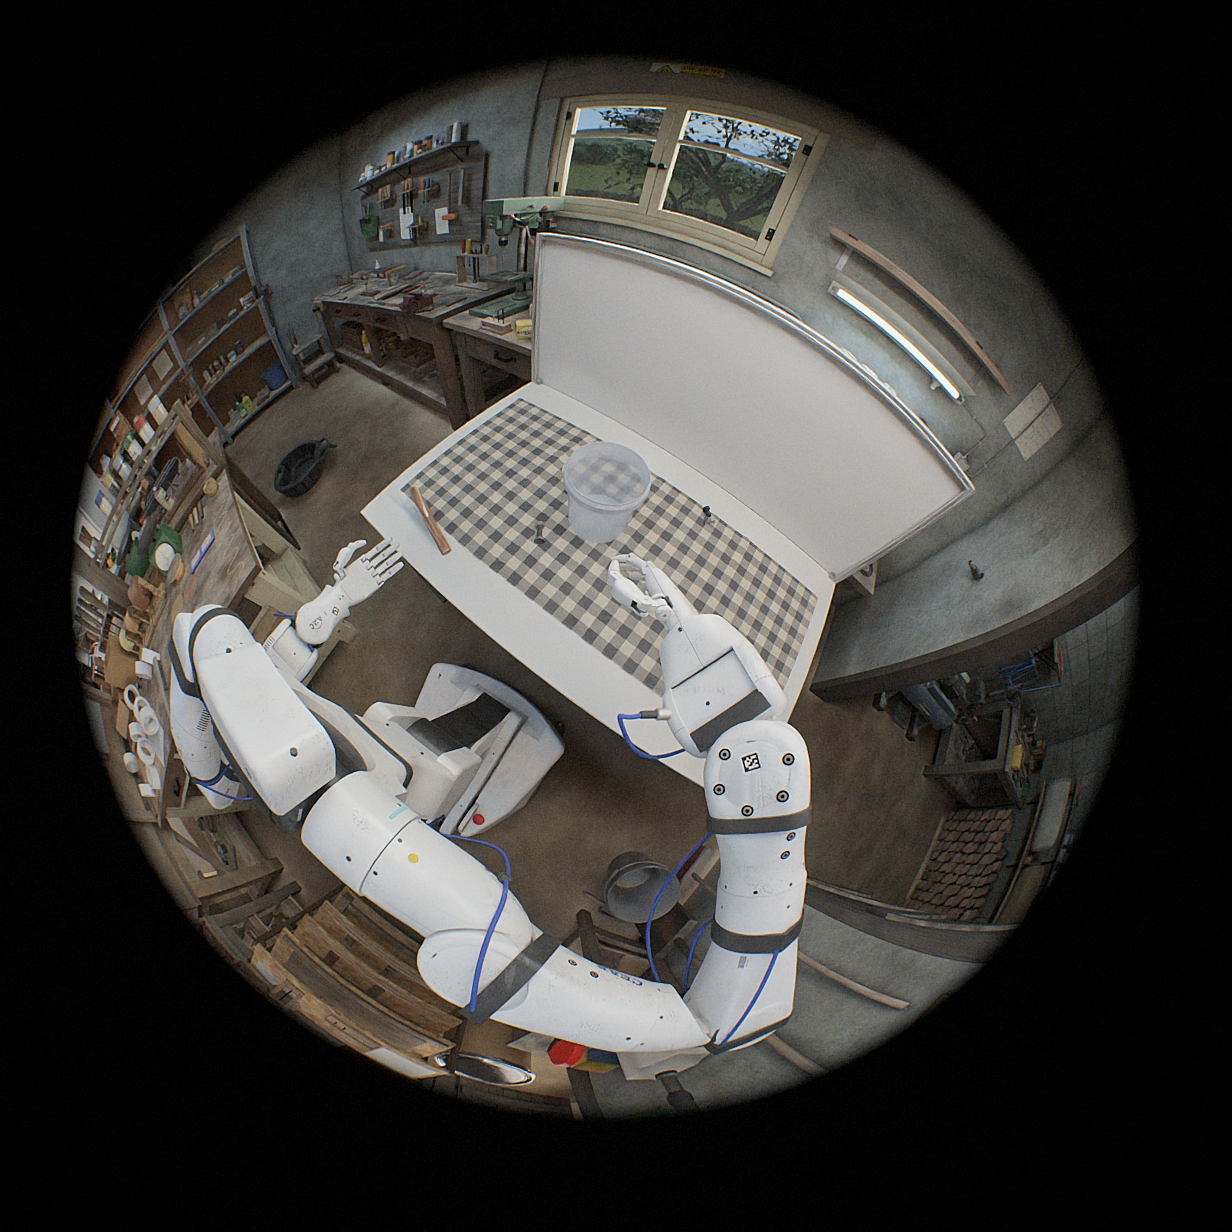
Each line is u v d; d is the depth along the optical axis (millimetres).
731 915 159
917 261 301
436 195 748
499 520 813
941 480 468
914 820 1315
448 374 1456
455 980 91
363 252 1291
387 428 1834
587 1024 78
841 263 523
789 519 897
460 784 493
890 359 691
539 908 999
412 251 1239
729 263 779
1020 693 871
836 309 691
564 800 1240
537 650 711
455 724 695
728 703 242
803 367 537
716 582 845
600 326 743
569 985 109
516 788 921
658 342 701
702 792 1330
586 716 1399
